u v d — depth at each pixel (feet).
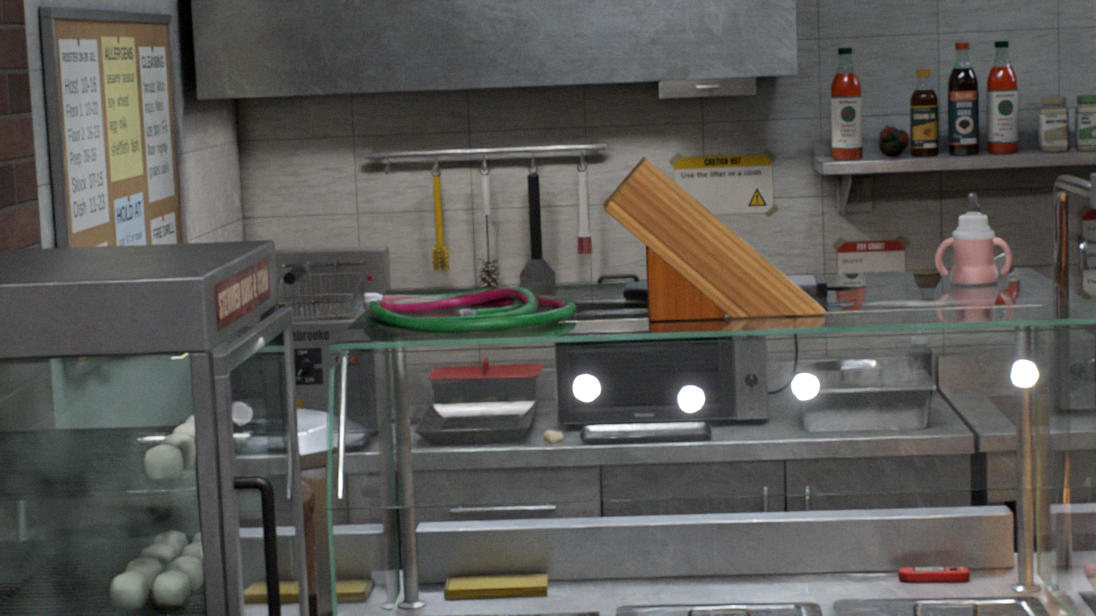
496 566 11.240
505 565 11.237
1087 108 15.995
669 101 16.845
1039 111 16.135
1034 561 11.227
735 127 16.845
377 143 17.011
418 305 9.701
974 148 16.149
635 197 8.993
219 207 16.229
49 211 11.652
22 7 11.285
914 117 16.171
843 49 16.146
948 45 16.673
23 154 11.208
